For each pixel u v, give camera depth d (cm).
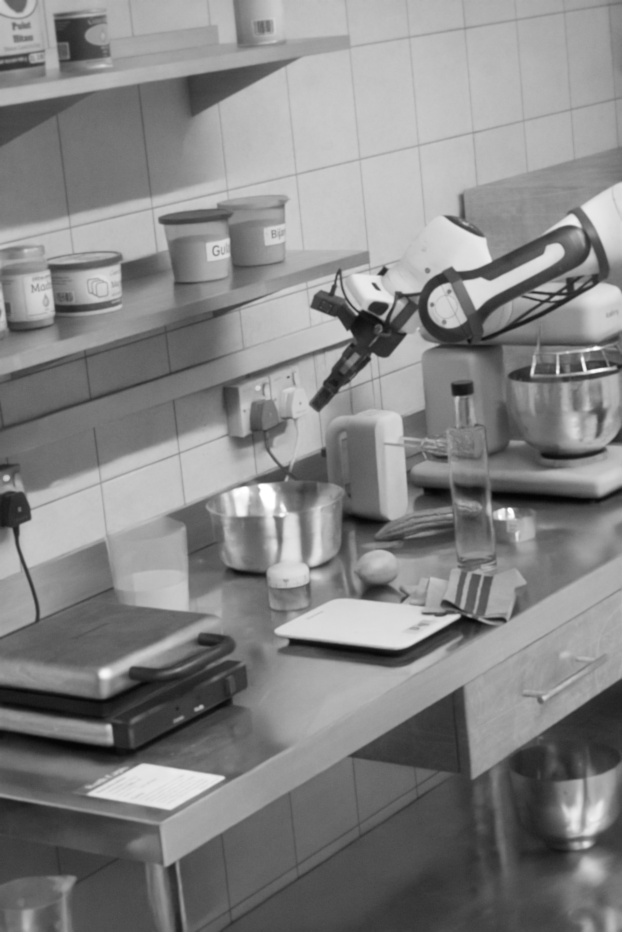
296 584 328.9
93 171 346.3
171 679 275.0
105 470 352.0
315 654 308.4
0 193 329.6
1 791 268.0
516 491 380.5
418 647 307.1
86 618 295.9
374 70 408.5
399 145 416.5
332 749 280.7
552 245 311.8
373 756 319.8
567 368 381.9
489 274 313.6
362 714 285.9
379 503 372.6
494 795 423.7
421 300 317.7
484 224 432.3
